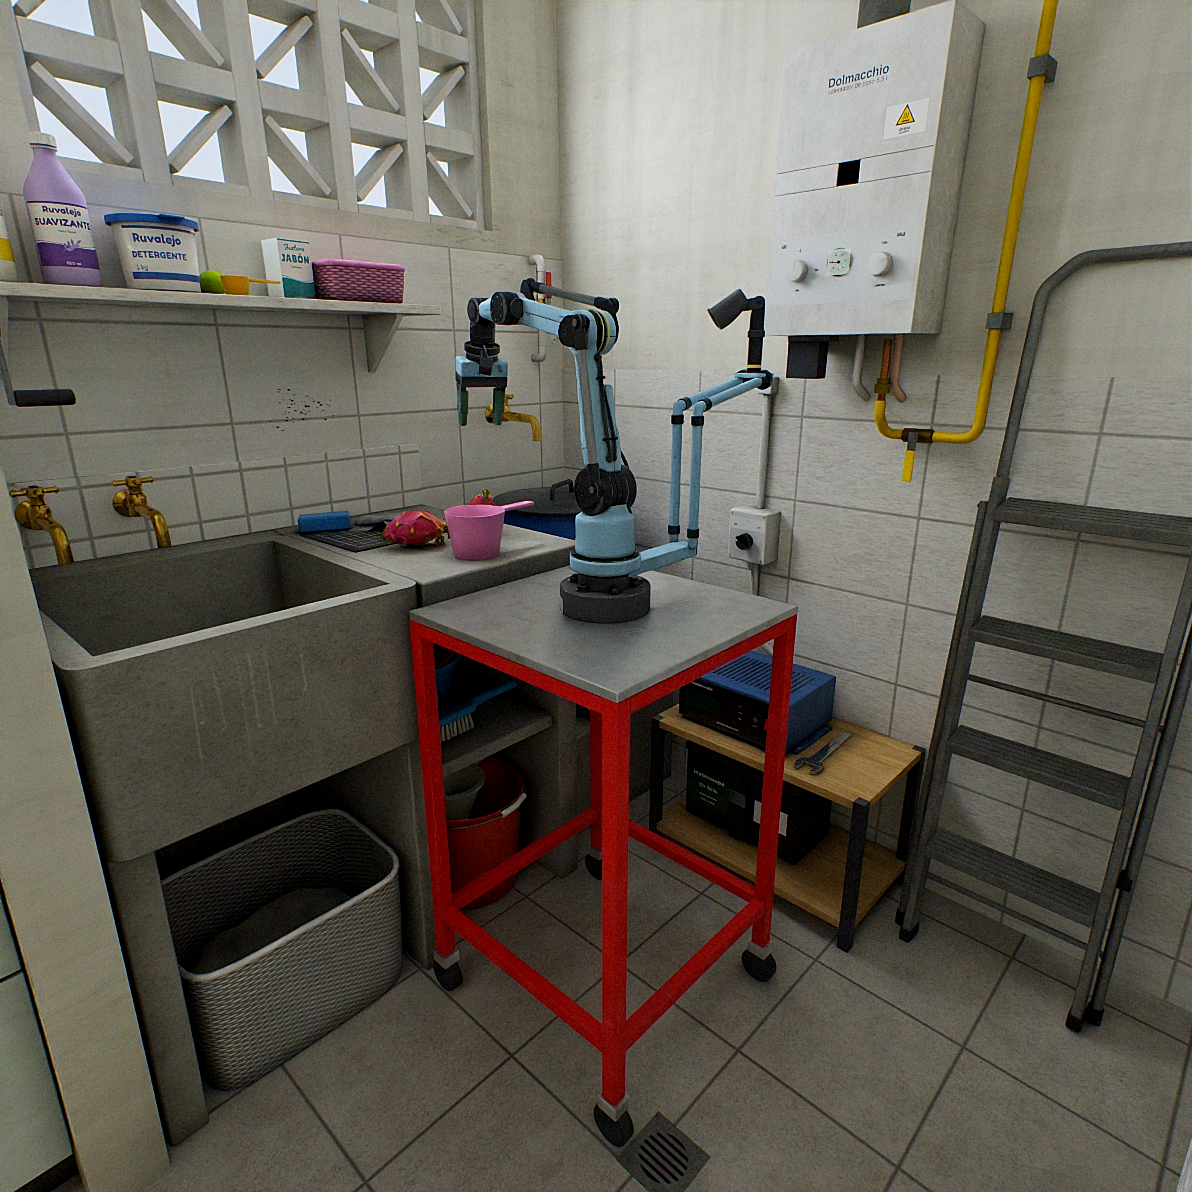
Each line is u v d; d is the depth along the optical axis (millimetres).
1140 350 1330
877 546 1730
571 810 1839
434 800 1407
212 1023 1287
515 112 1985
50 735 972
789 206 1545
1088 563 1452
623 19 1880
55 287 1238
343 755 1295
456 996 1540
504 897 1813
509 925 1726
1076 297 1375
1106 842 1545
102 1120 1133
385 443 1908
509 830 1764
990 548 1485
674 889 1838
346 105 1701
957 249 1487
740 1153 1245
